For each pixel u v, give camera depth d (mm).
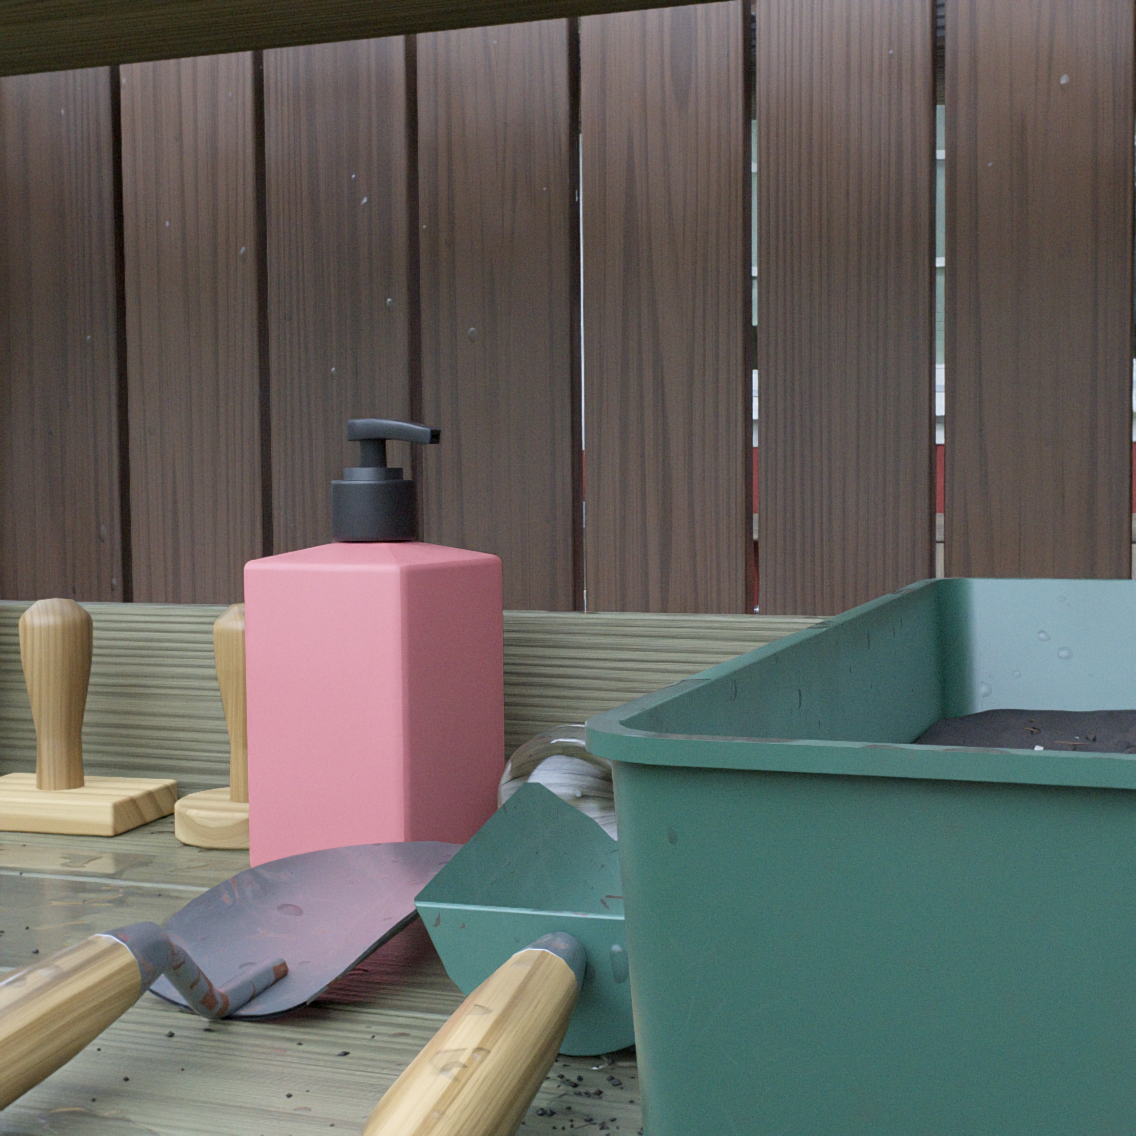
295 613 679
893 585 885
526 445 949
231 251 1005
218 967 541
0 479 1069
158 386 1027
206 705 833
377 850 636
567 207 934
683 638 750
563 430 942
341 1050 484
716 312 909
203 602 1024
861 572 891
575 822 594
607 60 921
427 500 971
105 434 1041
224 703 766
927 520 878
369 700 665
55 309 1048
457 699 691
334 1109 439
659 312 919
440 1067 378
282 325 996
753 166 4354
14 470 1065
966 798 252
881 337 880
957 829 253
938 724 590
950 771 248
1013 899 251
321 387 990
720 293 908
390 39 963
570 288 936
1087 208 843
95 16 756
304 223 988
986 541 868
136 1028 505
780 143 892
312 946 558
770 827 262
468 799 700
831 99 882
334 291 984
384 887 606
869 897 259
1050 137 847
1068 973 250
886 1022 260
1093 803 246
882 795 256
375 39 967
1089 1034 250
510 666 778
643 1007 277
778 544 905
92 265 1038
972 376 866
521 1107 389
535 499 949
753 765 258
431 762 675
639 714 292
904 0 867
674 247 915
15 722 871
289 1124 429
